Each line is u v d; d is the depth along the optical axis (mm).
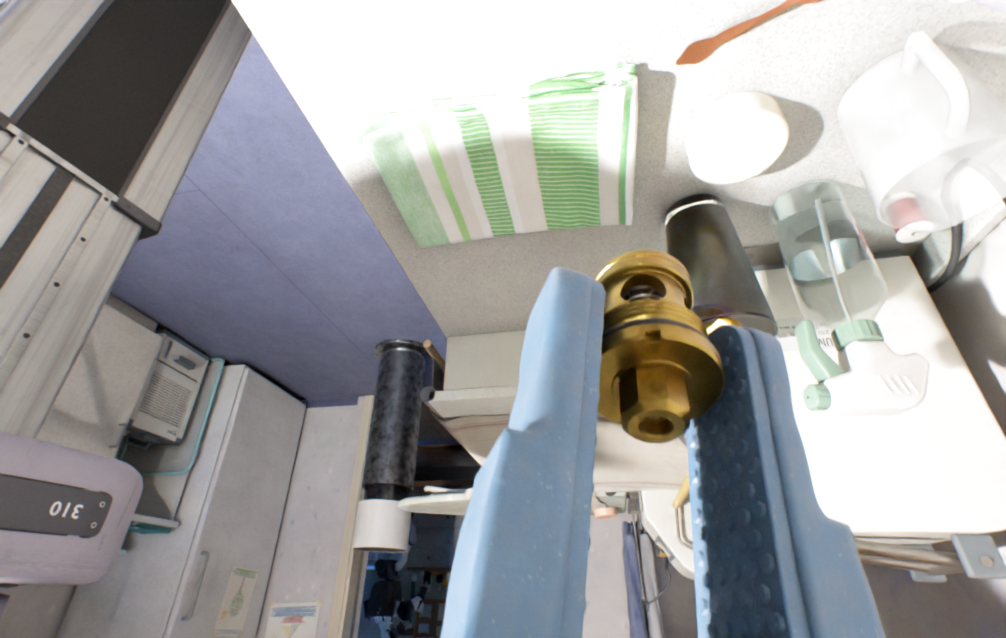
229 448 2492
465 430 799
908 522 420
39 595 2143
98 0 590
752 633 77
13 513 285
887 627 715
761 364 100
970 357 507
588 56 364
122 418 2082
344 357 2667
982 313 487
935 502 423
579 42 355
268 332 2435
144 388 2250
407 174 451
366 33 352
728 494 91
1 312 459
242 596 2482
